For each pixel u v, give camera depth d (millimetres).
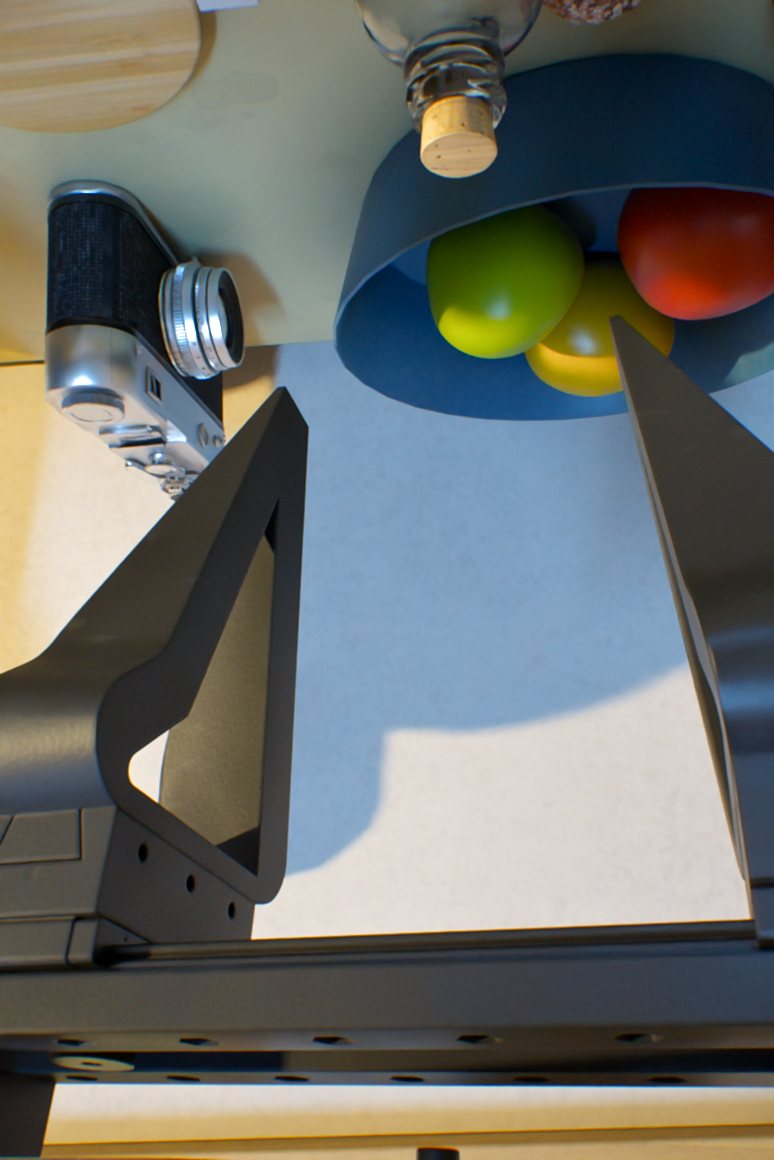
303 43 311
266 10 297
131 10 280
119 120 326
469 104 197
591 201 400
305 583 526
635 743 502
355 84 331
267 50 314
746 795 95
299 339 519
